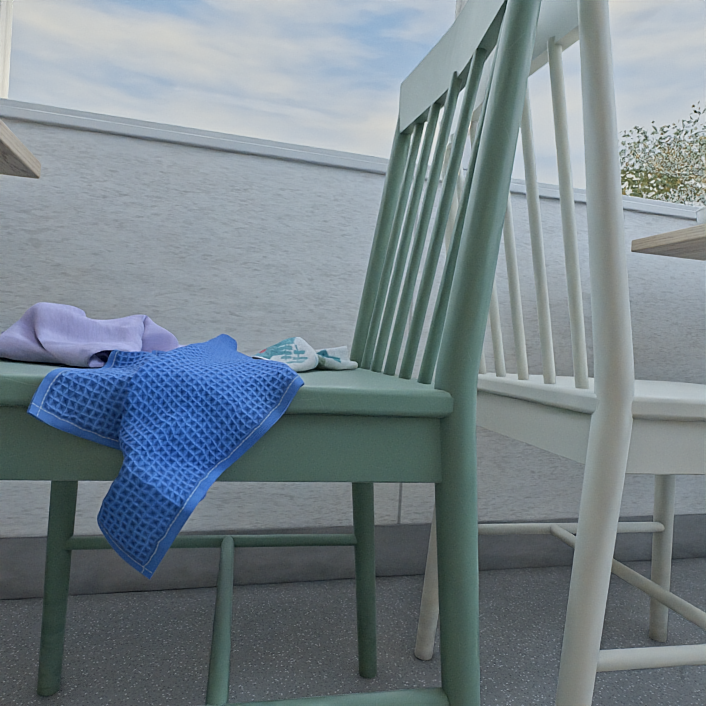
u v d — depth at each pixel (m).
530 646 0.928
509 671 0.851
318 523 1.140
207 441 0.375
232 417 0.380
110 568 1.029
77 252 1.009
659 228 1.360
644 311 1.353
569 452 0.579
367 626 0.810
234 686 0.776
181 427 0.366
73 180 1.005
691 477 1.401
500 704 0.770
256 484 1.104
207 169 1.068
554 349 1.285
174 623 0.936
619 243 0.509
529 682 0.826
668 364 1.375
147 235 1.041
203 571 1.074
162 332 0.600
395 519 1.186
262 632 0.924
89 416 0.372
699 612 0.626
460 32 0.636
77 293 1.010
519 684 0.819
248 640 0.897
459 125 0.574
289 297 1.115
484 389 0.765
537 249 0.634
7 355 0.486
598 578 0.509
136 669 0.802
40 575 0.997
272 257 1.105
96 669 0.797
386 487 1.179
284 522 1.121
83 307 1.013
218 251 1.076
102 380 0.375
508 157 0.447
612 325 0.510
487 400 0.777
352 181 1.147
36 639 0.864
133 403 0.369
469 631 0.444
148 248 1.042
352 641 0.912
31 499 0.995
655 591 0.686
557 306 1.286
